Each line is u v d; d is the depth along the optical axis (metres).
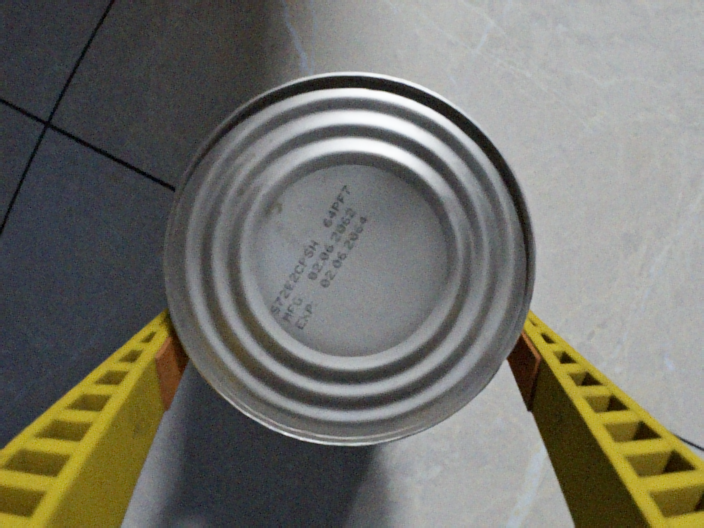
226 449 0.212
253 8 0.205
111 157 0.204
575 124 0.216
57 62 0.201
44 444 0.075
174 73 0.204
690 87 0.218
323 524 0.216
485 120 0.213
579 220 0.217
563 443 0.093
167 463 0.211
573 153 0.216
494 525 0.221
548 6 0.213
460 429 0.218
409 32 0.210
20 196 0.202
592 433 0.082
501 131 0.214
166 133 0.205
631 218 0.219
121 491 0.085
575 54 0.214
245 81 0.206
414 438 0.217
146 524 0.212
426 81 0.211
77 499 0.069
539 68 0.214
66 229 0.204
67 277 0.205
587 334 0.220
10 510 0.068
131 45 0.203
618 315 0.221
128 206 0.206
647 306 0.221
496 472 0.220
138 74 0.203
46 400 0.207
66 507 0.066
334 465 0.215
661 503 0.069
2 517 0.059
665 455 0.076
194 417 0.211
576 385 0.102
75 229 0.205
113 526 0.080
